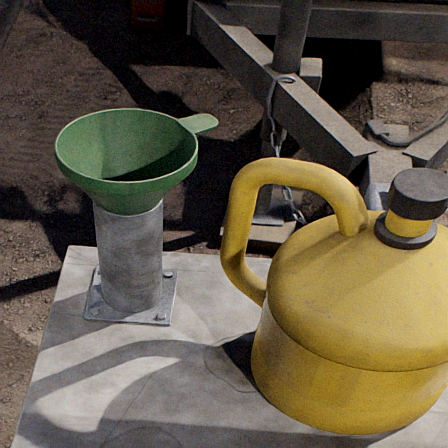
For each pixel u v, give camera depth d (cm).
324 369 59.4
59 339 74.3
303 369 61.0
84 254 81.4
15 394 168.4
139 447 66.8
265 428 67.9
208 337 74.3
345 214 55.2
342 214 55.3
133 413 69.0
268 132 172.9
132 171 66.0
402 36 179.9
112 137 64.4
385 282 54.4
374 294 54.6
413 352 55.0
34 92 238.9
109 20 265.2
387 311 54.4
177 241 197.7
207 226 201.1
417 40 180.5
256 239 192.6
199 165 216.7
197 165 216.7
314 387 62.1
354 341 55.1
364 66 247.1
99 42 256.6
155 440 67.2
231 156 219.1
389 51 252.4
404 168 140.3
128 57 250.9
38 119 230.4
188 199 207.8
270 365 65.2
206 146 221.9
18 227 201.2
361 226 55.9
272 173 56.1
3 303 184.7
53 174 214.4
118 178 66.2
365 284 54.7
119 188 57.5
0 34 259.2
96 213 65.2
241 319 75.7
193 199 207.8
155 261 70.2
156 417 68.7
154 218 65.0
